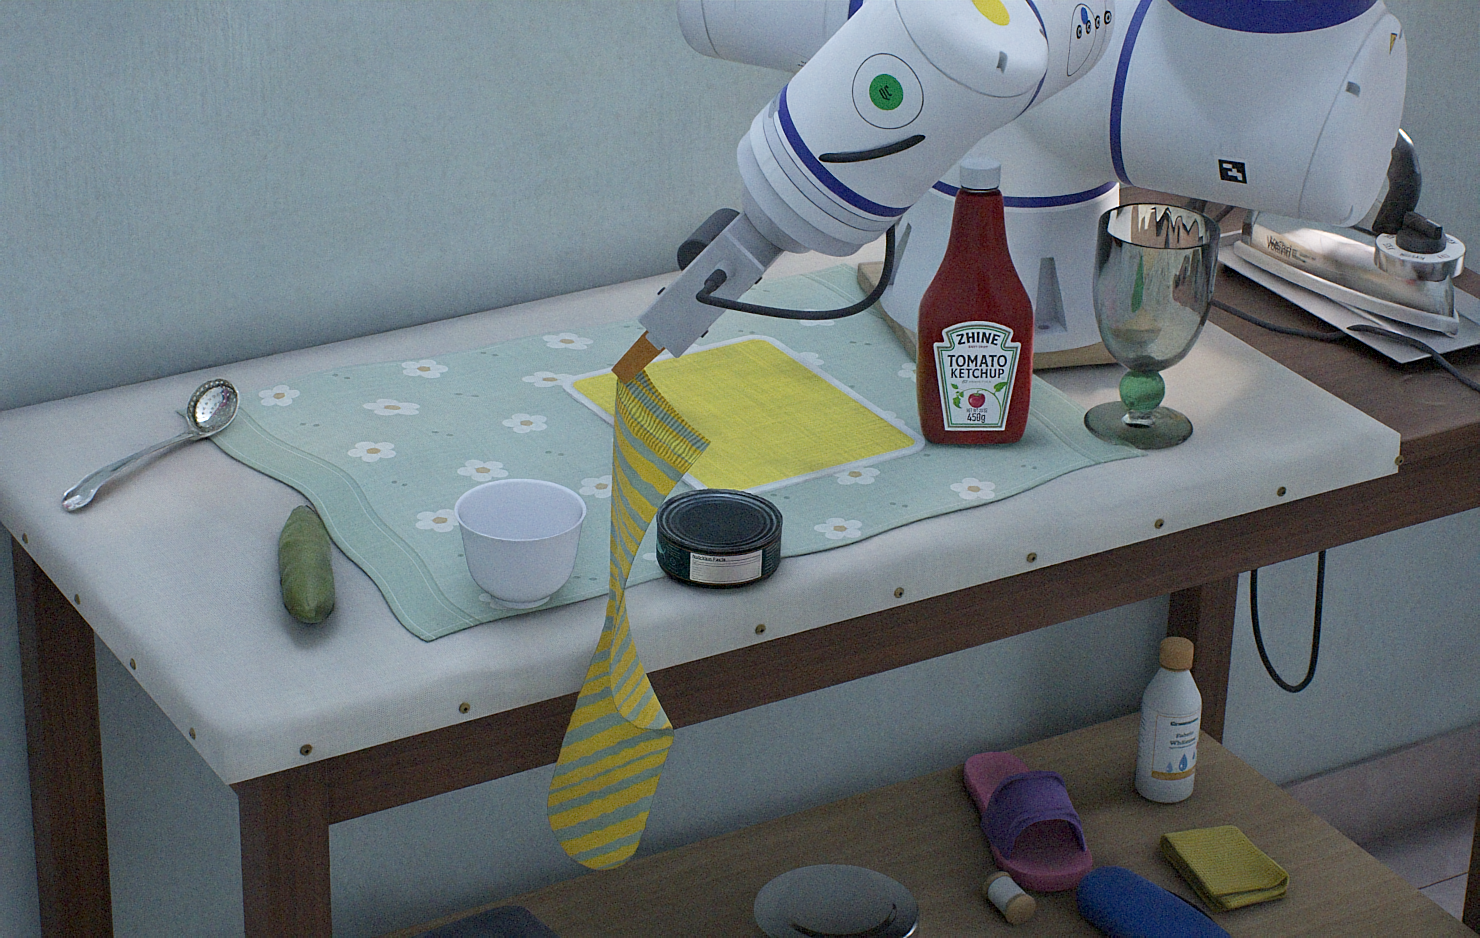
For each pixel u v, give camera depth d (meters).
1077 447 2.532
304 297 2.668
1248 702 3.393
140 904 2.815
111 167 2.541
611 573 2.200
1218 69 2.471
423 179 2.680
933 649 2.473
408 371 2.624
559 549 2.264
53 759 2.625
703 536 2.330
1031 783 3.017
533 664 2.248
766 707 3.076
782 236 2.012
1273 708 3.415
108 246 2.565
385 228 2.680
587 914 2.933
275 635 2.260
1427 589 3.462
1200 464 2.519
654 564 2.355
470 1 2.639
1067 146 2.568
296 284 2.660
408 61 2.632
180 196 2.579
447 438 2.524
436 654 2.243
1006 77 1.910
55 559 2.376
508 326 2.708
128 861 2.792
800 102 1.962
